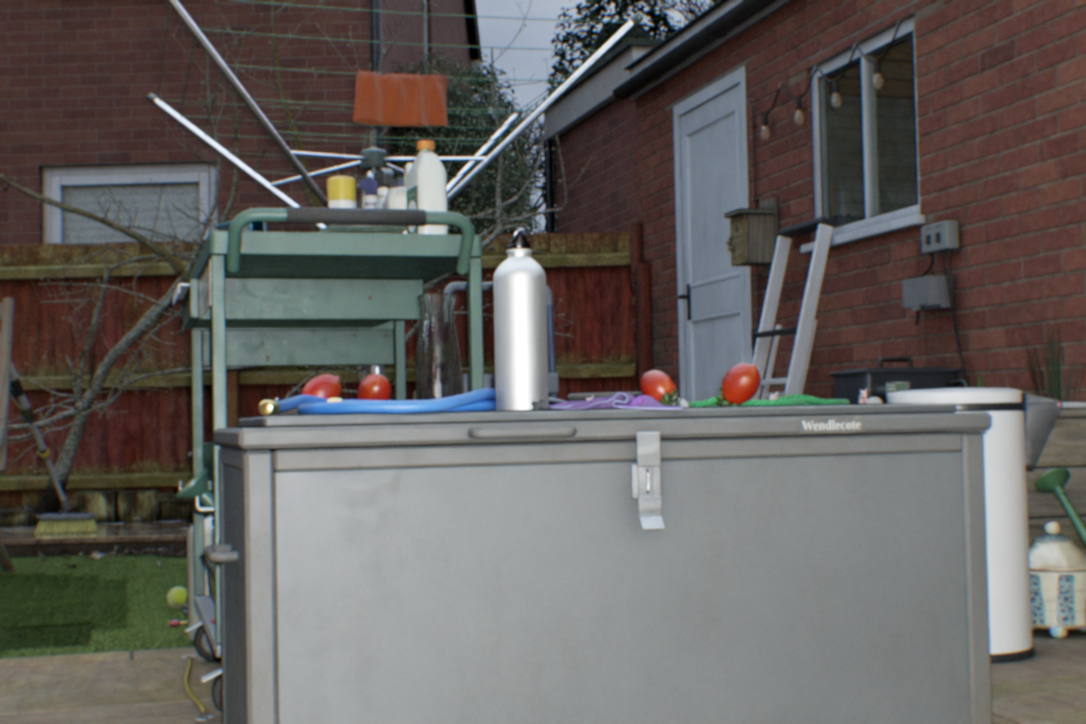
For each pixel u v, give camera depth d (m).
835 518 2.235
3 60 9.811
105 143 9.765
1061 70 4.633
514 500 2.093
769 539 2.203
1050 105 4.689
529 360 2.187
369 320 3.361
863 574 2.245
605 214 9.129
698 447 2.172
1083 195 4.534
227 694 2.416
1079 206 4.552
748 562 2.192
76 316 8.445
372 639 2.028
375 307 3.253
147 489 8.395
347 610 2.020
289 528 2.002
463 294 8.426
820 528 2.227
